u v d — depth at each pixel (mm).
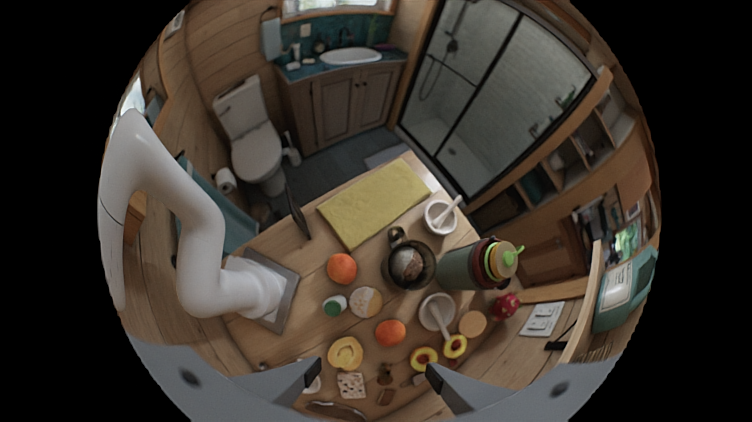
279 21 524
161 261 161
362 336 380
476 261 307
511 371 208
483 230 1602
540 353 183
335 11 692
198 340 156
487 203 1410
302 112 1079
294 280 394
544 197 955
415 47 952
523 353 232
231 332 298
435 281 462
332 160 1596
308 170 1520
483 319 374
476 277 305
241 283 241
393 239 436
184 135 410
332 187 1499
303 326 363
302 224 364
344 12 732
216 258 168
